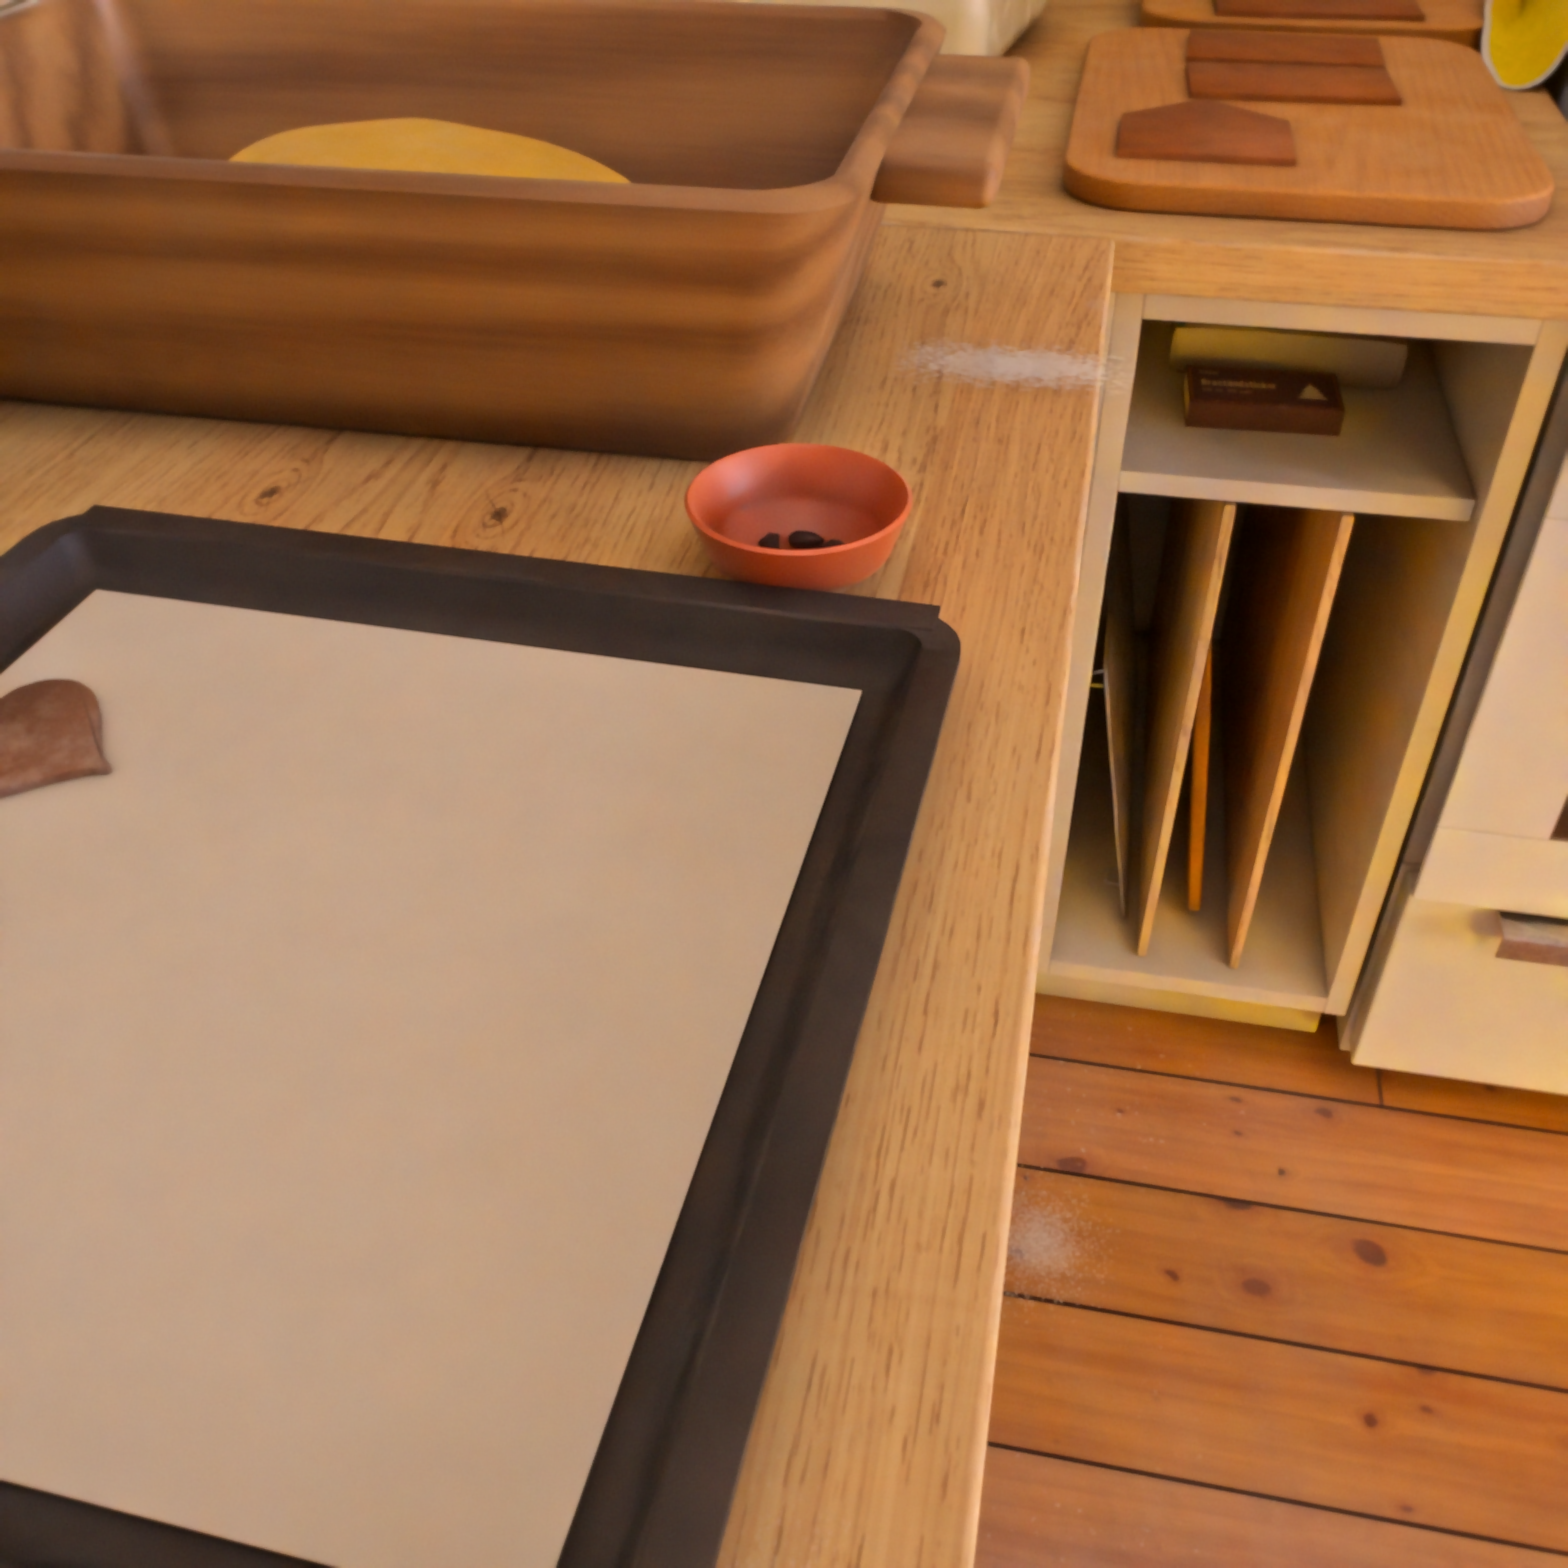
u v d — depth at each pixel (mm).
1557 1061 1275
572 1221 330
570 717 474
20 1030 375
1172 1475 1095
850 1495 287
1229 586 1684
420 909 407
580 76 754
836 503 555
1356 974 1273
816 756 457
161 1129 351
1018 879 420
